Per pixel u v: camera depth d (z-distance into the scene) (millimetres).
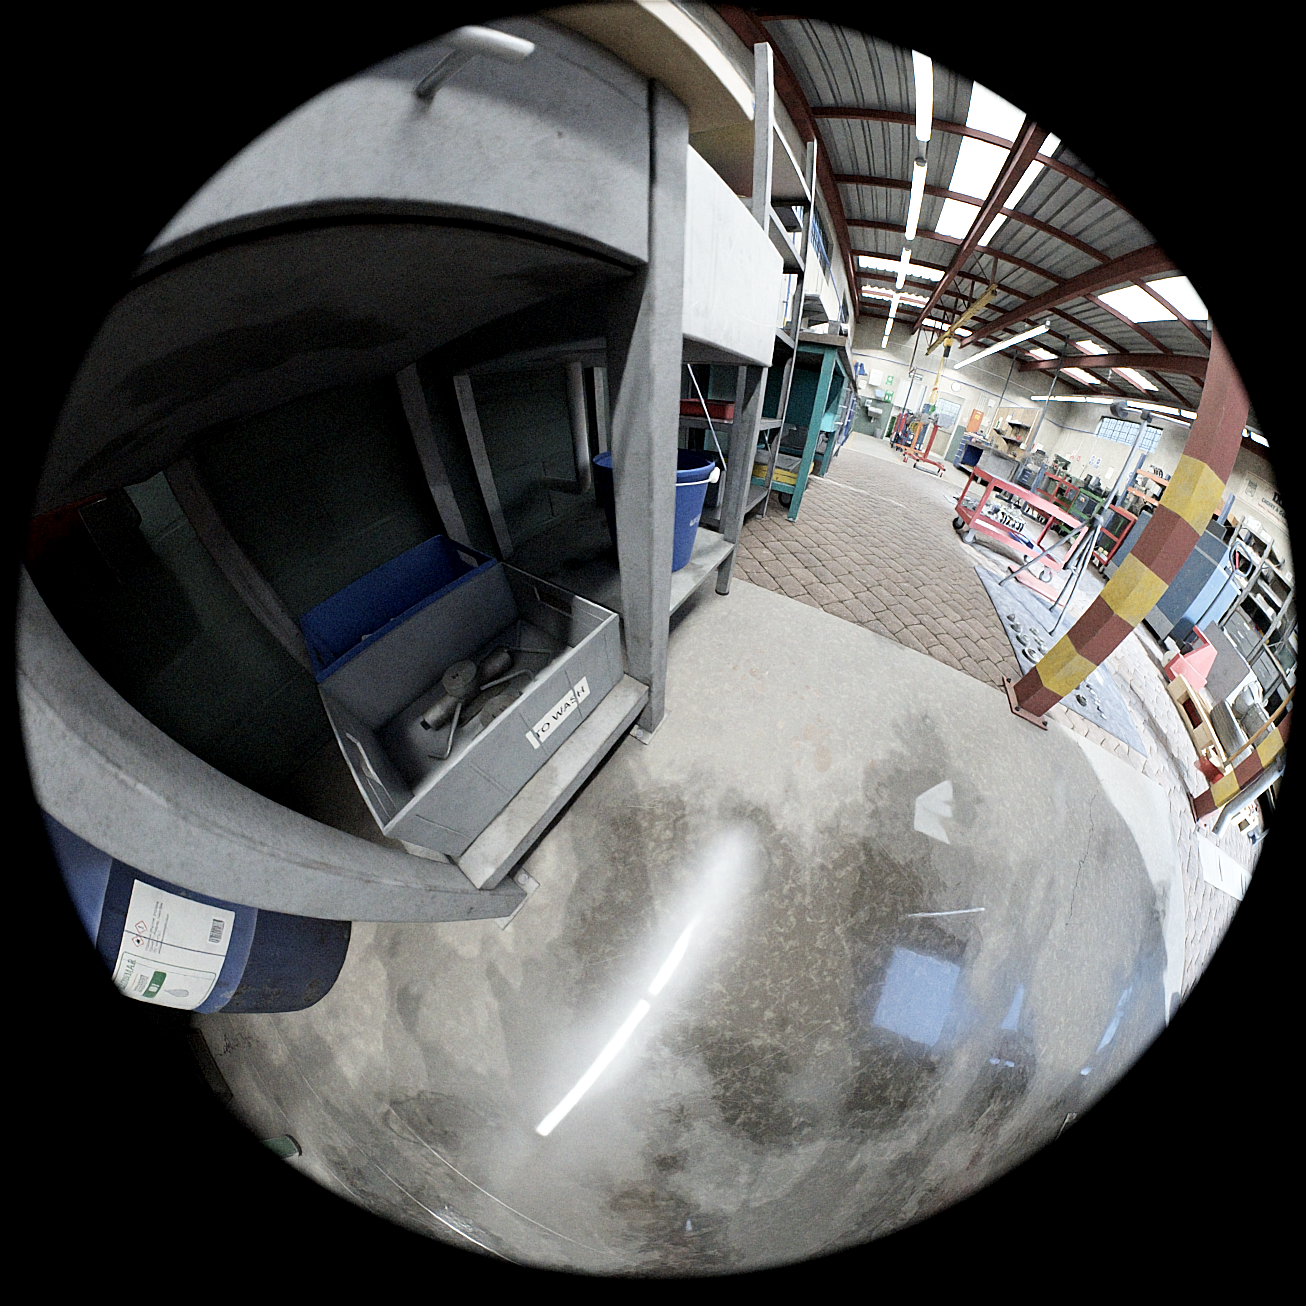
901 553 1331
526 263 113
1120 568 324
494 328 327
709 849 466
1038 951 208
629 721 487
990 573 1274
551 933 359
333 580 476
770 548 1251
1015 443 3681
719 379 1451
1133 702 571
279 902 79
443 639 459
